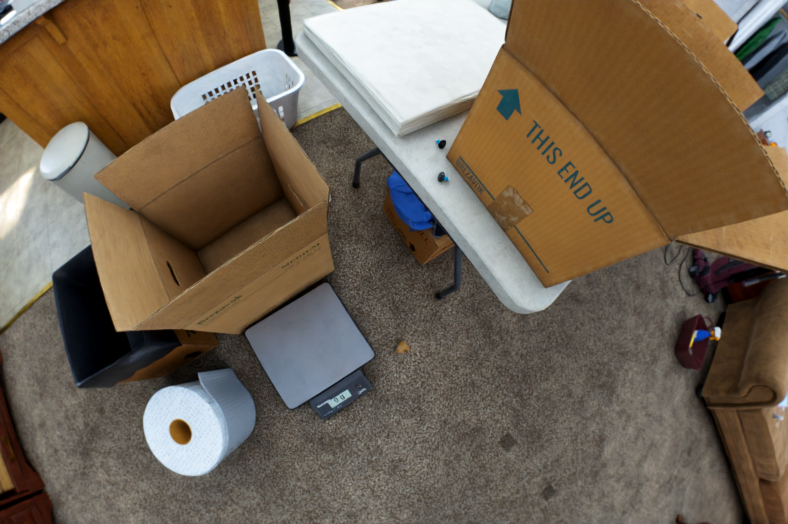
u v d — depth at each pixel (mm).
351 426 919
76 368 464
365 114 468
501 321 1140
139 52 755
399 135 455
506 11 668
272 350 928
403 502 835
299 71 1105
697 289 1415
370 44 492
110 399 762
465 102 478
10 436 475
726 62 229
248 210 1074
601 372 1119
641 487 909
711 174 127
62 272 537
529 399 1043
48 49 460
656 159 172
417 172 440
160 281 609
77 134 667
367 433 918
